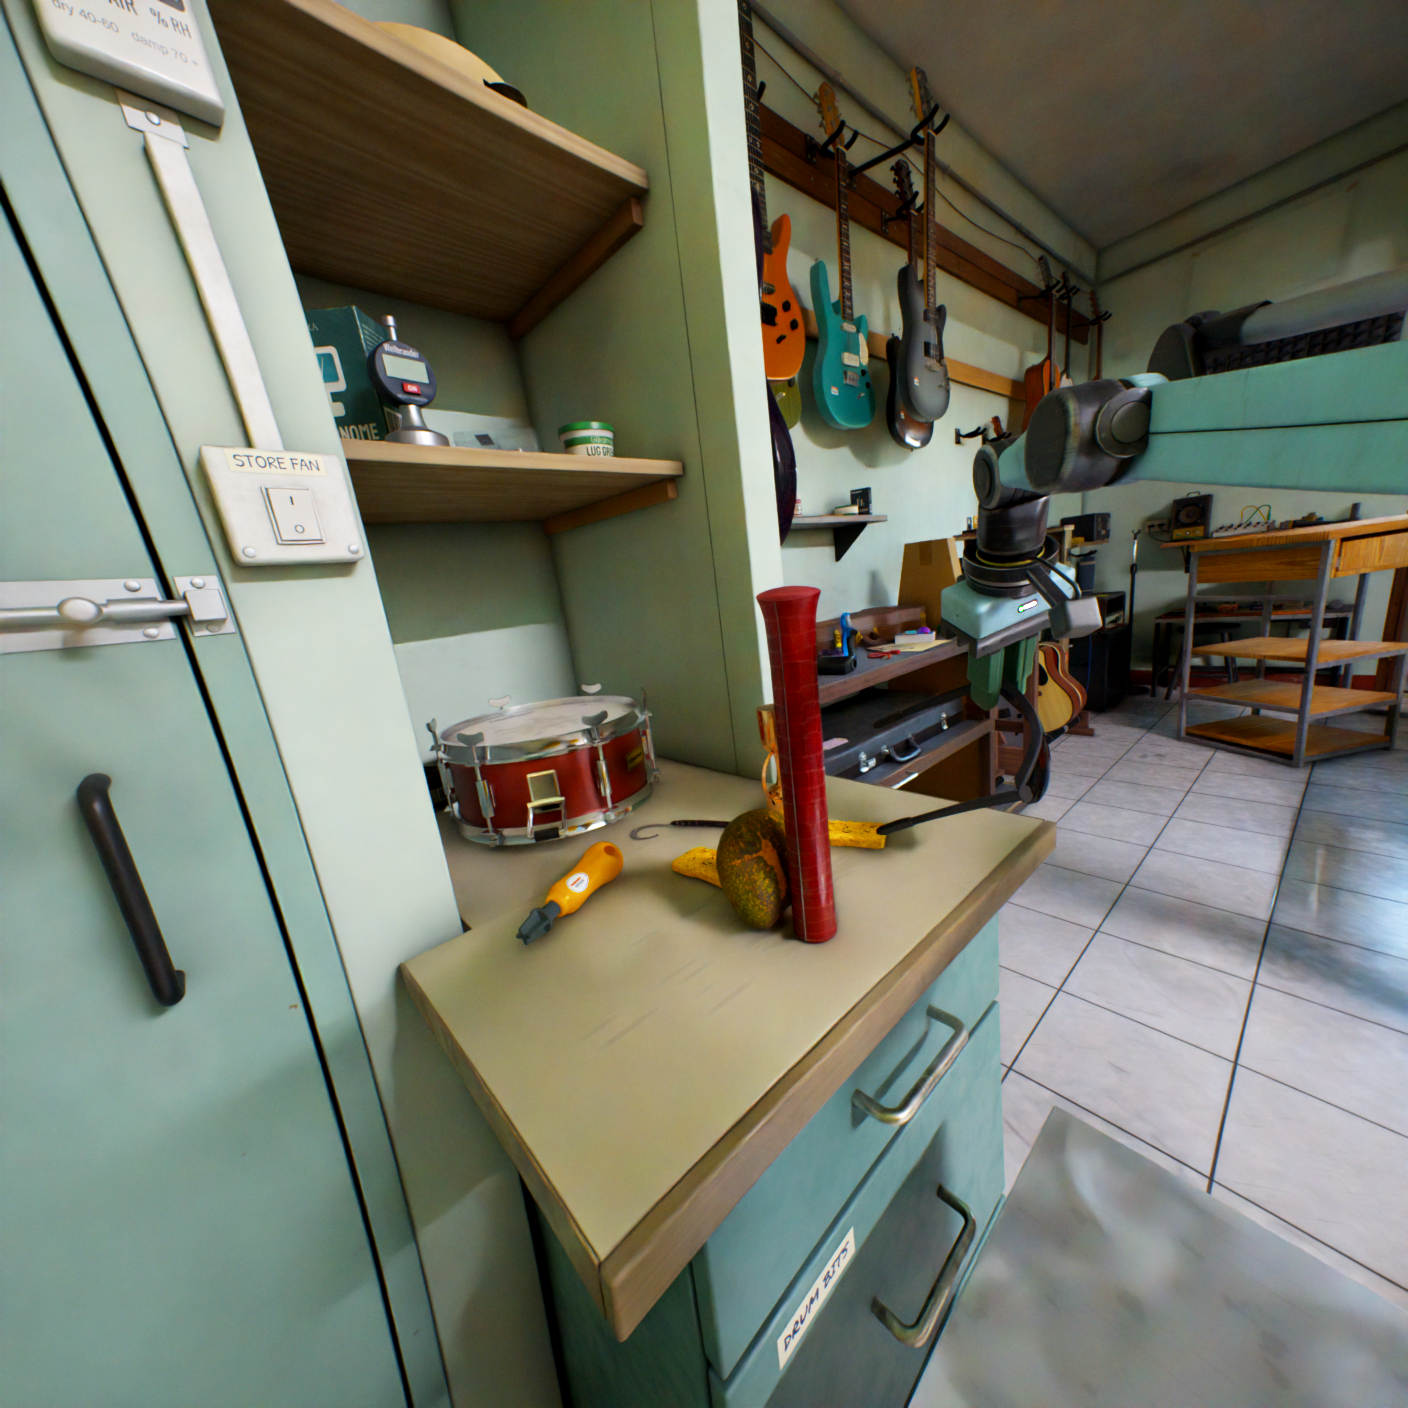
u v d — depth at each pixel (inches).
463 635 38.63
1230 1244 15.01
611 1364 20.08
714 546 30.12
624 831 27.06
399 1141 19.81
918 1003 18.83
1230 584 146.04
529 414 40.18
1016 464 15.03
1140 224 141.07
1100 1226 15.44
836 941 17.33
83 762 14.08
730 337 26.32
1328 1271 14.50
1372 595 131.29
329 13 19.46
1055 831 23.07
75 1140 14.80
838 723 74.86
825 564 87.99
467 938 19.73
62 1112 14.60
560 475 26.83
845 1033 13.89
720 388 27.30
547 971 17.48
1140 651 162.20
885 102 86.93
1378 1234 36.81
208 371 14.94
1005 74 92.59
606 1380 20.98
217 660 15.33
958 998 20.99
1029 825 23.12
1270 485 9.48
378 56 20.48
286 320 15.85
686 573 32.23
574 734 26.68
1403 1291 34.39
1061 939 63.17
